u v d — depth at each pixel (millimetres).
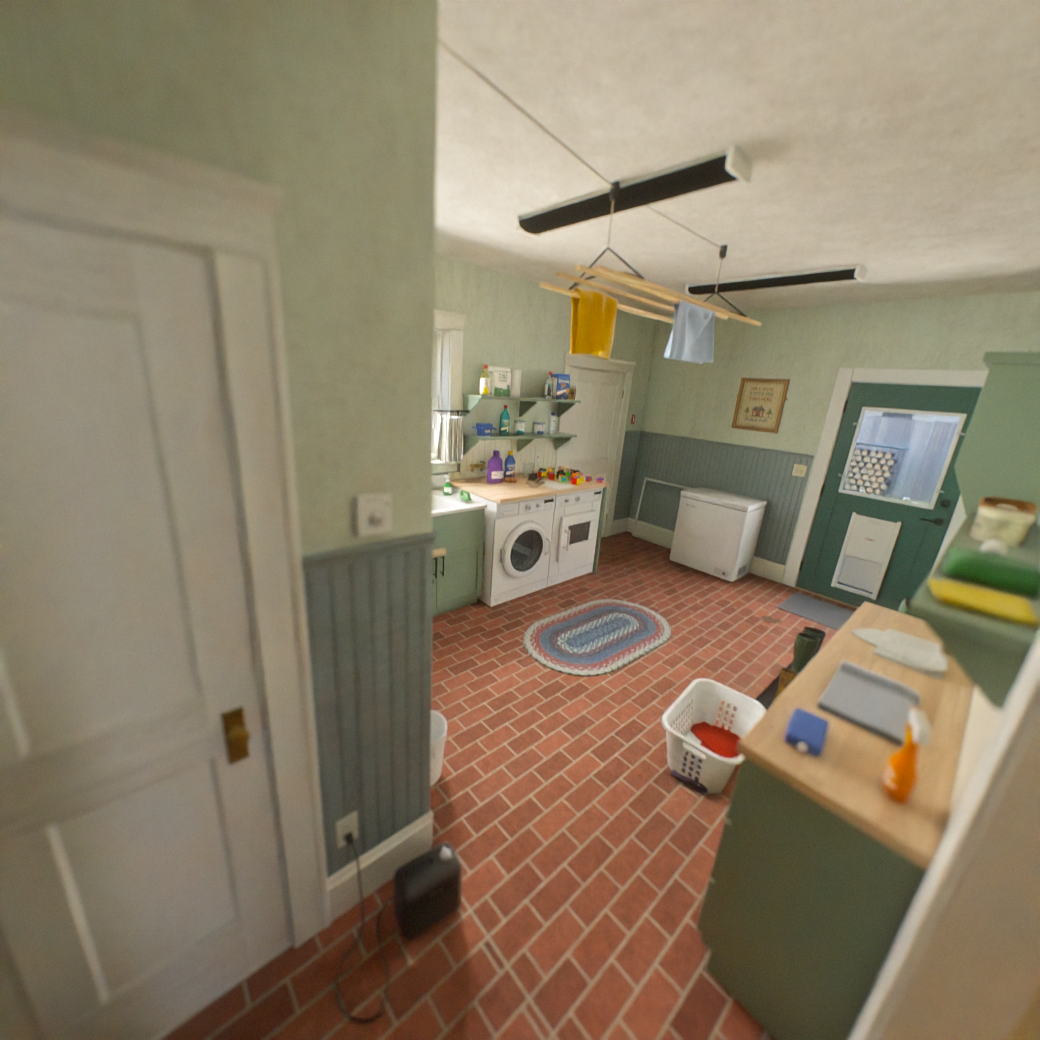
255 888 1337
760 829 1281
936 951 878
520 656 3140
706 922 1468
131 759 1029
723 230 2473
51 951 1024
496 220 2573
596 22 1133
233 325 924
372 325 1128
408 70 1031
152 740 1047
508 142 1729
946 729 1388
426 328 1226
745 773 1293
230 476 1011
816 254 2755
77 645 916
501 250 3151
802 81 1288
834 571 4392
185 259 864
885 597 4120
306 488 1126
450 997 1384
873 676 1577
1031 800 749
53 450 819
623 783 2183
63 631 896
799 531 4538
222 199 860
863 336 3950
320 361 1070
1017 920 784
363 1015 1331
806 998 1253
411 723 1572
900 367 3798
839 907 1152
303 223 974
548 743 2394
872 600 4189
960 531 1582
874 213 2120
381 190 1060
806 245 2612
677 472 5457
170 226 822
